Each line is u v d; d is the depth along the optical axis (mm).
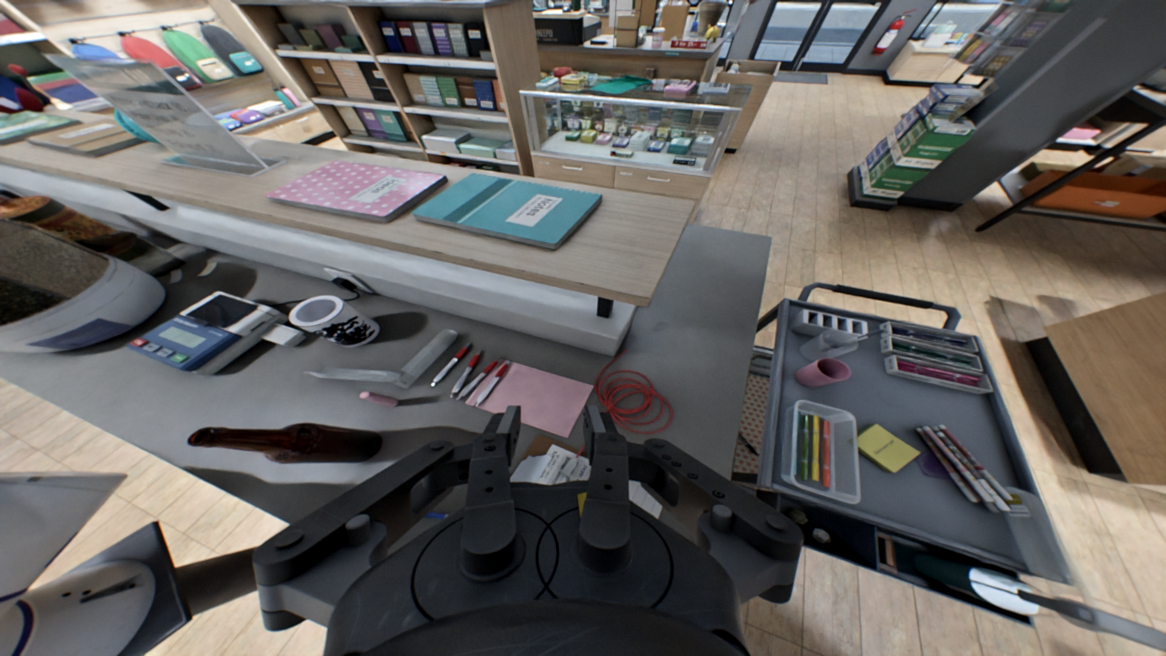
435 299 672
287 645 969
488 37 1506
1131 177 1909
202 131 461
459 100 1964
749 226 2316
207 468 525
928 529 479
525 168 2221
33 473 433
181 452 543
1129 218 1899
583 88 2968
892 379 641
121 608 458
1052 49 1614
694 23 3069
